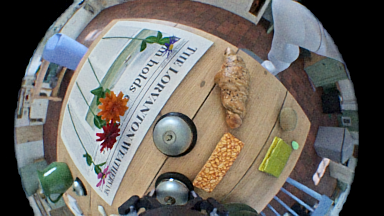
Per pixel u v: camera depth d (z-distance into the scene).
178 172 0.210
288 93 0.176
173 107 0.201
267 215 0.948
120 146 0.212
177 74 0.190
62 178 0.187
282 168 0.175
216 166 0.188
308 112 0.805
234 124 0.169
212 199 0.149
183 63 0.187
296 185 0.279
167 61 0.189
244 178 0.200
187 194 0.184
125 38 0.193
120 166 0.216
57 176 0.165
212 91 0.194
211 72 0.191
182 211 0.073
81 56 0.817
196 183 0.194
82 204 0.268
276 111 0.184
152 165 0.213
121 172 0.217
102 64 0.204
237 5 0.581
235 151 0.183
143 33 0.189
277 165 0.176
